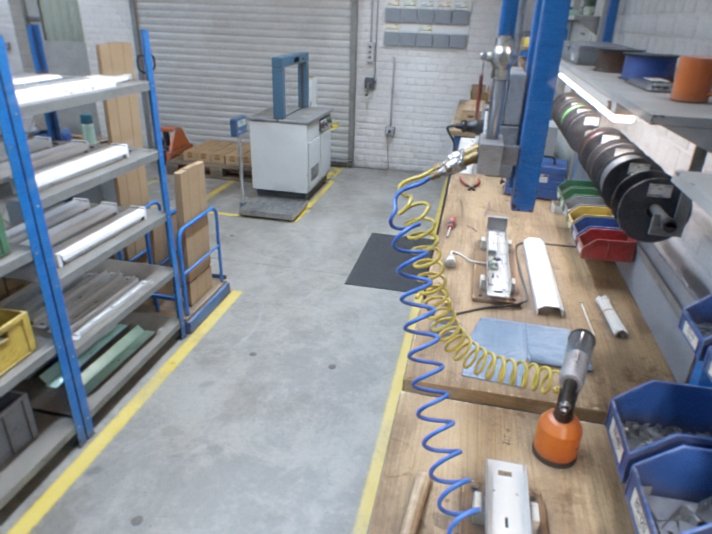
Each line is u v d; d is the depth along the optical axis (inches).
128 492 82.32
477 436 45.67
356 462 89.27
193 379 107.72
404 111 244.42
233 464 88.03
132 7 248.46
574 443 41.78
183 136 249.33
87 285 104.87
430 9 224.49
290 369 111.74
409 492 40.10
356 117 250.35
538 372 47.14
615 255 68.51
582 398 50.71
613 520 38.44
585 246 68.74
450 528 31.76
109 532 76.00
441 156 249.24
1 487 76.66
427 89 238.49
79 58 278.41
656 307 59.05
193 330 123.00
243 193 197.22
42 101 74.46
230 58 249.71
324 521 78.77
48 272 78.35
